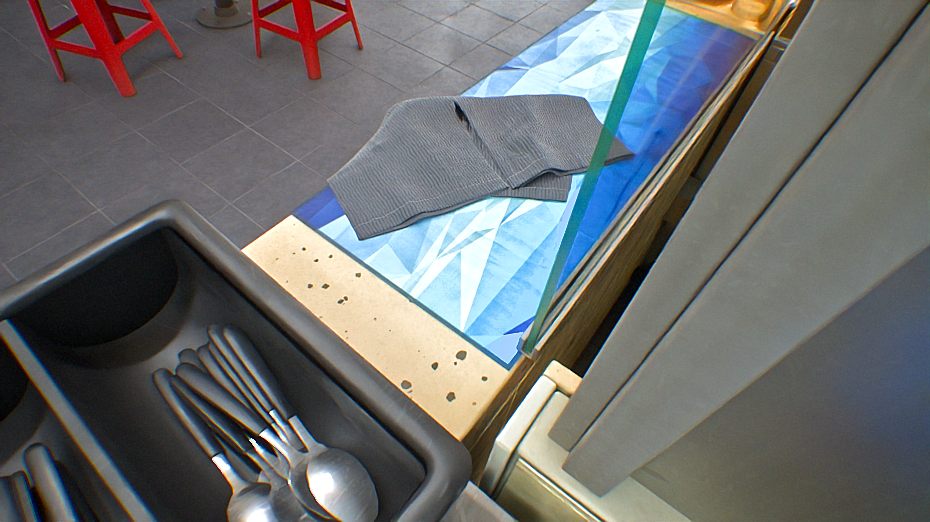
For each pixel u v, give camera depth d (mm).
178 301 428
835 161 106
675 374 185
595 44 791
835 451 190
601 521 301
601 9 872
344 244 498
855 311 150
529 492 350
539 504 353
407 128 593
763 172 130
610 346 220
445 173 556
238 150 1821
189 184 1696
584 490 307
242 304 360
